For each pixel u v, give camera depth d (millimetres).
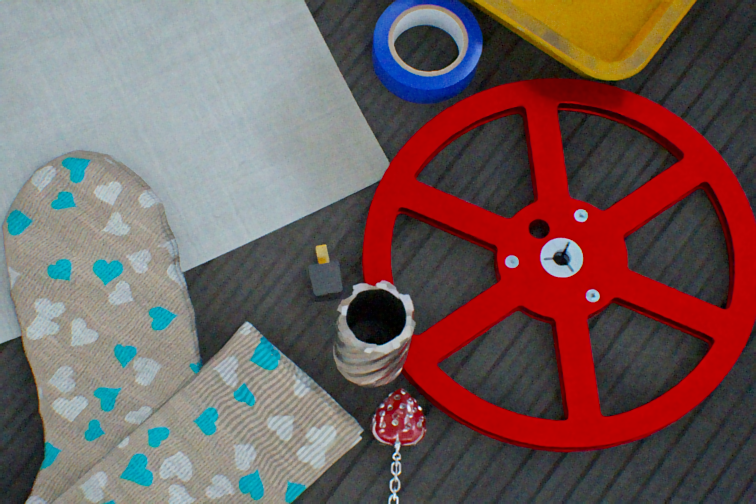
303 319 893
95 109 919
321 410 866
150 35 930
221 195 908
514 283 890
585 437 870
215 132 917
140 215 890
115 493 836
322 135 919
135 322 875
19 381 881
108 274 881
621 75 891
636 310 898
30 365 872
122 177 895
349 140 918
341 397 883
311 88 925
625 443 880
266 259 901
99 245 885
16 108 917
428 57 933
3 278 893
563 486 875
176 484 839
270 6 937
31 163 910
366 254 892
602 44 935
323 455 861
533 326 896
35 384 881
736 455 882
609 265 894
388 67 910
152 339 872
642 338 896
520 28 897
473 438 880
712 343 895
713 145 925
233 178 911
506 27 934
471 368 889
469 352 892
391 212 898
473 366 890
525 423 871
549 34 895
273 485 851
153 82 924
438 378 876
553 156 909
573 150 922
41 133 914
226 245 901
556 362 892
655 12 938
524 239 896
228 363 865
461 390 875
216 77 925
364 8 939
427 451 878
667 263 907
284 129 919
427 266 903
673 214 914
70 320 874
